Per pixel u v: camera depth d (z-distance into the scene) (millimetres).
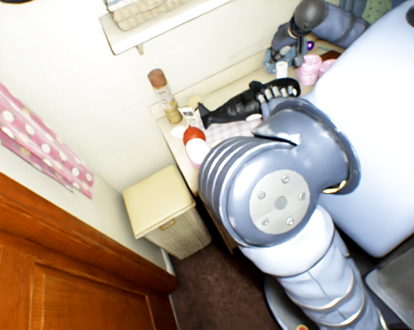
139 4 565
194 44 921
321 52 1068
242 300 1320
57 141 732
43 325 540
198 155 757
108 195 1139
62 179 718
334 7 553
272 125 239
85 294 727
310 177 217
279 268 242
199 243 1474
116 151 1116
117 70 870
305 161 214
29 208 576
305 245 231
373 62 202
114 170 1190
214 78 1046
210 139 918
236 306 1311
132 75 905
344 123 204
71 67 802
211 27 904
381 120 174
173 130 999
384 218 228
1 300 478
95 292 778
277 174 205
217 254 1502
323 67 858
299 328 977
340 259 275
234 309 1305
